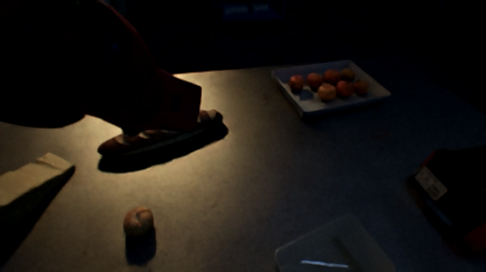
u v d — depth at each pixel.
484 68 3.189
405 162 0.731
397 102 0.940
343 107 0.846
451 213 0.596
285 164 0.685
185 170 0.641
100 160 0.638
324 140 0.763
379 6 4.583
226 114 0.804
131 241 0.509
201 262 0.493
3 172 0.591
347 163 0.707
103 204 0.558
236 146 0.714
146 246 0.505
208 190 0.607
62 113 0.226
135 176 0.615
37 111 0.214
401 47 3.419
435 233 0.583
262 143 0.731
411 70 1.126
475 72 3.093
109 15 0.189
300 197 0.617
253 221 0.563
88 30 0.181
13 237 0.495
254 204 0.592
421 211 0.621
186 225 0.542
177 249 0.506
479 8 4.315
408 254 0.543
